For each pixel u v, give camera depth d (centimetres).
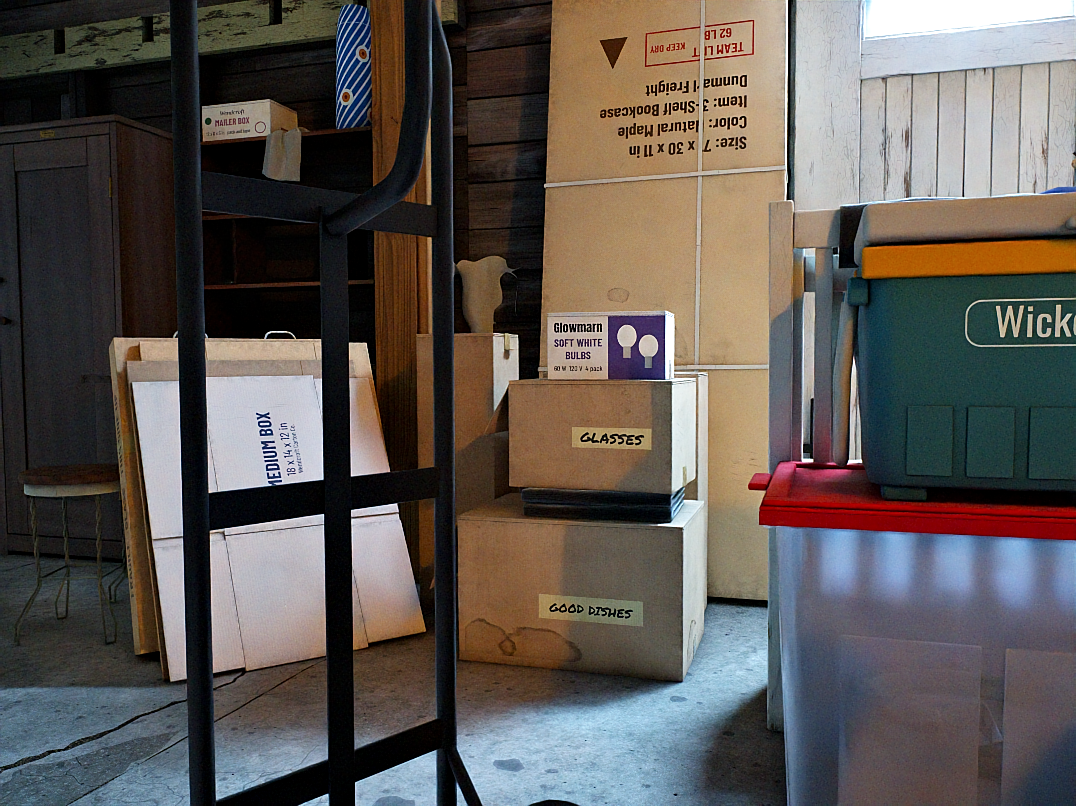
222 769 167.4
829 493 138.0
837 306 171.2
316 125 371.2
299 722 188.9
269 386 255.5
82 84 393.5
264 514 88.6
